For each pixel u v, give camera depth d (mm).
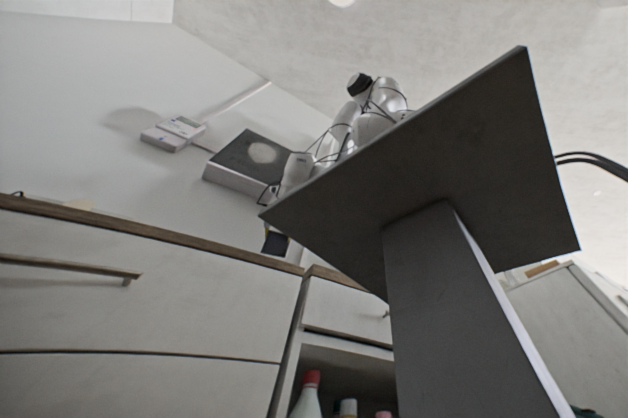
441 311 182
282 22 1756
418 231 249
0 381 288
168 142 937
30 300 328
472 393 144
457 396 147
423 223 253
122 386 316
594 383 1027
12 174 677
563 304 1189
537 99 193
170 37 1605
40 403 289
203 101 1308
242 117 1406
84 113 893
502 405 135
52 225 384
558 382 1104
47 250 364
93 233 398
